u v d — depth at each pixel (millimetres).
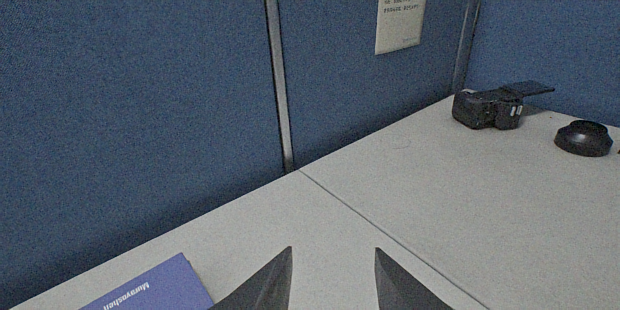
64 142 356
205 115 451
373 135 666
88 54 339
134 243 458
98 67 349
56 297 372
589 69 675
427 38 716
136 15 352
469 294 353
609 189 492
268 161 559
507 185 509
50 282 407
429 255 398
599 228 426
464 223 442
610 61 646
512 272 373
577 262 382
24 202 356
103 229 422
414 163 572
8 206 348
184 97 422
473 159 575
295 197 506
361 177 544
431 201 484
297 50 507
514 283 361
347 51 576
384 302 100
